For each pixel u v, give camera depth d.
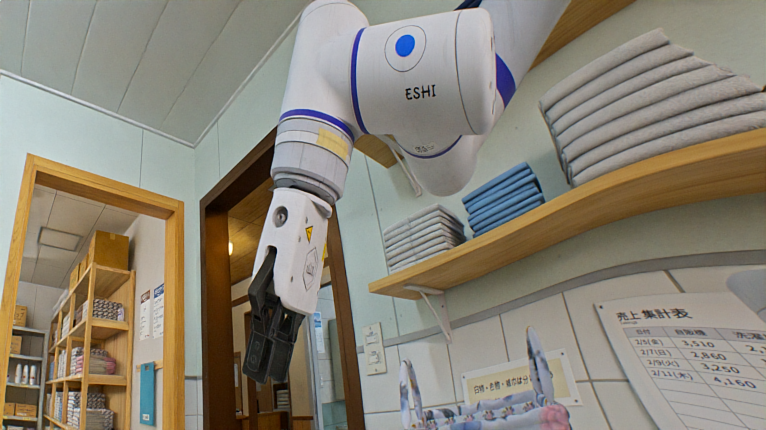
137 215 3.171
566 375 0.522
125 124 2.097
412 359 0.851
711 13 0.454
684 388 0.417
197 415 1.746
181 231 2.067
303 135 0.374
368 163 1.100
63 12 1.491
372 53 0.329
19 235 1.544
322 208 0.387
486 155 0.759
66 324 3.911
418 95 0.298
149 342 2.480
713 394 0.403
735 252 0.406
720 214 0.419
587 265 0.524
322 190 0.374
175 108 2.041
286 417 5.810
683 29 0.468
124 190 1.941
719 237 0.417
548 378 0.320
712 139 0.328
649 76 0.371
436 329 0.804
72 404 2.913
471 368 0.706
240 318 4.693
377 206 1.043
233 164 1.867
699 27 0.458
